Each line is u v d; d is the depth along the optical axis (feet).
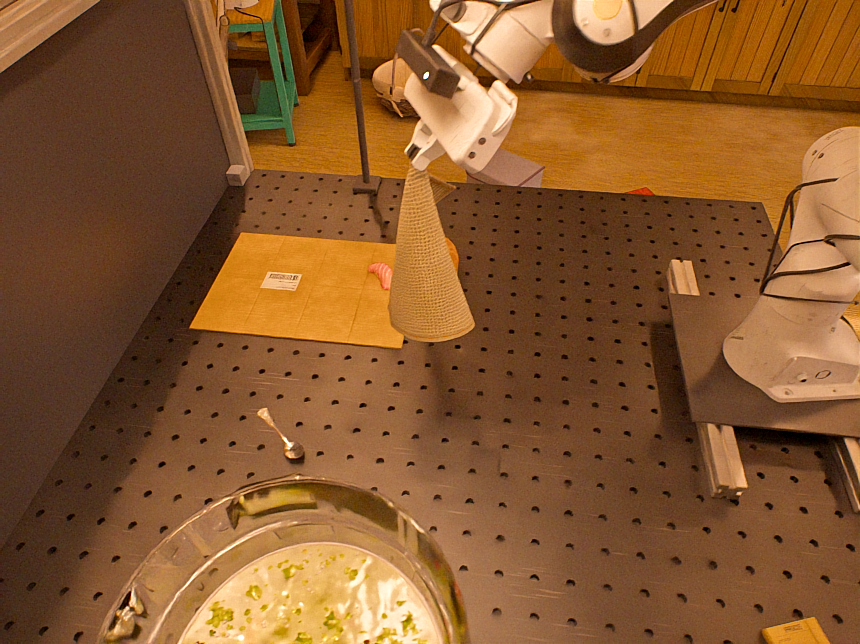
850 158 2.568
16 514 2.942
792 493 3.006
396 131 10.237
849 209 2.446
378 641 2.014
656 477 3.076
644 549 2.824
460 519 2.937
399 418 3.344
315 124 10.437
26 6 2.619
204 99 4.402
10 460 2.873
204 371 3.592
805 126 10.159
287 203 4.736
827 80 9.975
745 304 3.698
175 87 4.004
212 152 4.596
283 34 9.937
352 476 3.104
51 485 3.093
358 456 3.184
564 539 2.862
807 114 10.433
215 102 4.519
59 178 3.026
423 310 2.797
